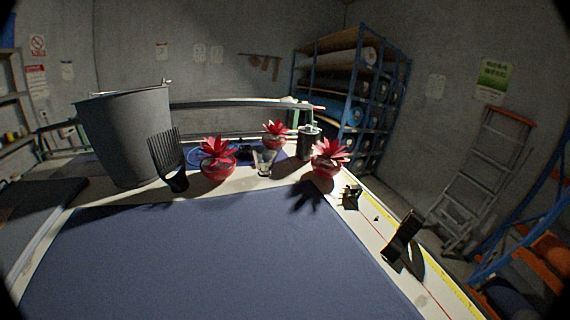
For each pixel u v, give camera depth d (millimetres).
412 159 1421
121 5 712
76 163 252
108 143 186
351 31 1001
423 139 1264
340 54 1271
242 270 178
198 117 2167
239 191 350
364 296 143
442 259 702
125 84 1363
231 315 115
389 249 206
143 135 253
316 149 431
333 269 190
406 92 1388
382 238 247
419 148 1323
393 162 1701
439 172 1084
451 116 912
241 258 196
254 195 339
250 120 2549
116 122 186
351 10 1826
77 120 258
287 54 2154
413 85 1275
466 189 779
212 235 224
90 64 831
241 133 602
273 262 198
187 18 1320
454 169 918
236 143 606
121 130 201
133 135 229
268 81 2302
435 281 133
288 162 512
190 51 1605
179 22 1303
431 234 982
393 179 1704
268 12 1674
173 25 1289
